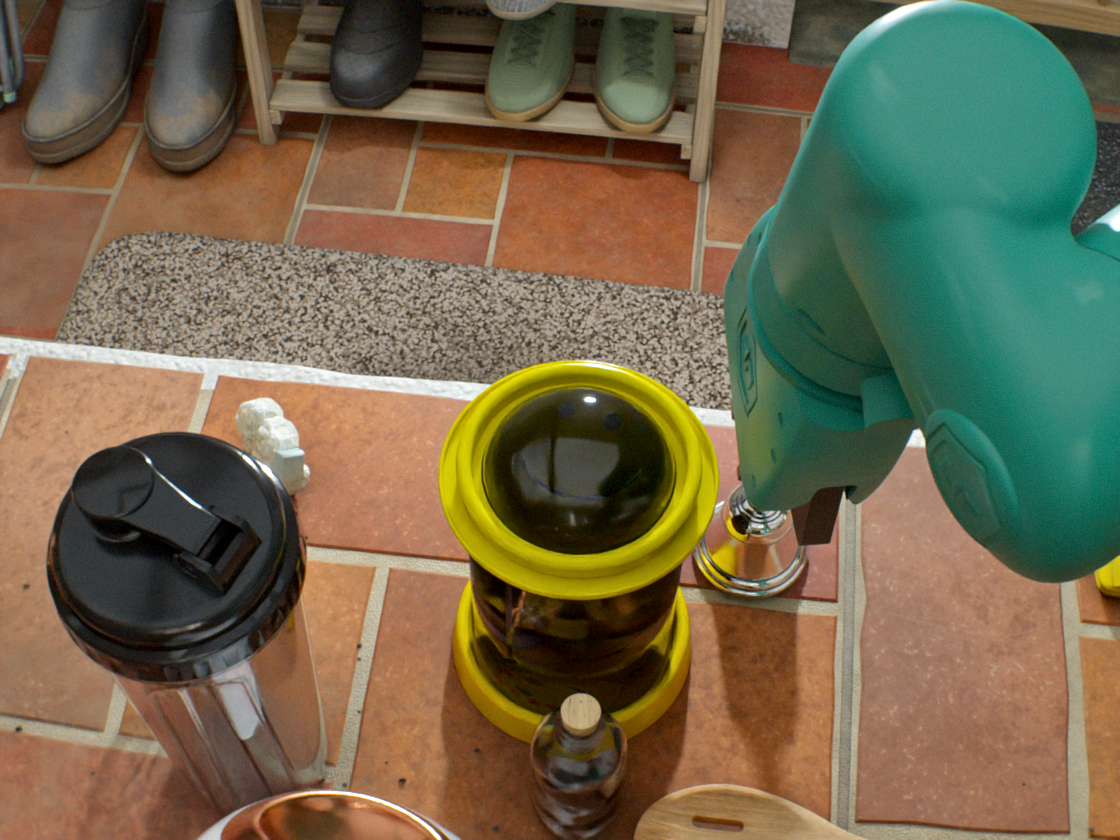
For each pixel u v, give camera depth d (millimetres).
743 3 1828
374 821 479
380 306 1606
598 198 1714
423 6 1874
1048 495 357
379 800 482
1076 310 362
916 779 681
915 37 381
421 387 796
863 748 689
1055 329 360
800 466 530
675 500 586
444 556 738
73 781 661
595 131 1684
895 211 377
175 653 493
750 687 705
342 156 1739
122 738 676
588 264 1658
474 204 1702
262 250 1645
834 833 650
